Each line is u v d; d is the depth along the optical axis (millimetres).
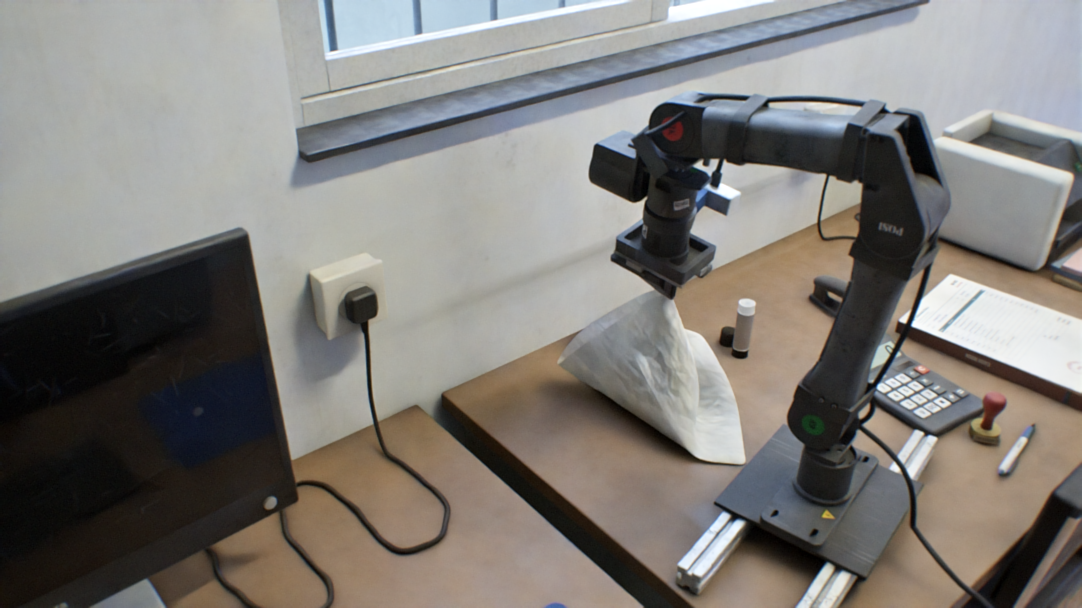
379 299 1091
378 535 1028
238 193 955
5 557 757
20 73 773
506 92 1150
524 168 1206
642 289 1491
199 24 854
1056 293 1519
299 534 1037
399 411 1246
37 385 716
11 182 805
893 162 785
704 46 1346
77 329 720
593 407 1246
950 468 1135
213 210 944
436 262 1176
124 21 810
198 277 775
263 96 927
